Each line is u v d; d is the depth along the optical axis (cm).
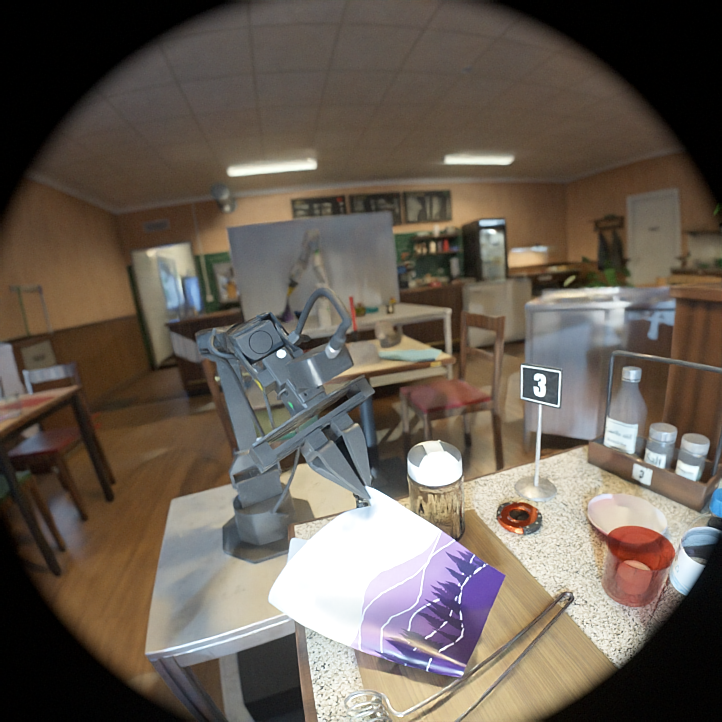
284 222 353.6
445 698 26.2
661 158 462.6
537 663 27.7
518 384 314.0
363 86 280.8
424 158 498.5
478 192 647.1
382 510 34.3
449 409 166.2
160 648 46.2
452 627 32.4
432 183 624.2
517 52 232.9
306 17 181.7
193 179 457.0
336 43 214.7
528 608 33.8
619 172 552.3
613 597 32.7
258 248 355.7
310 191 582.1
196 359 385.3
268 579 59.9
